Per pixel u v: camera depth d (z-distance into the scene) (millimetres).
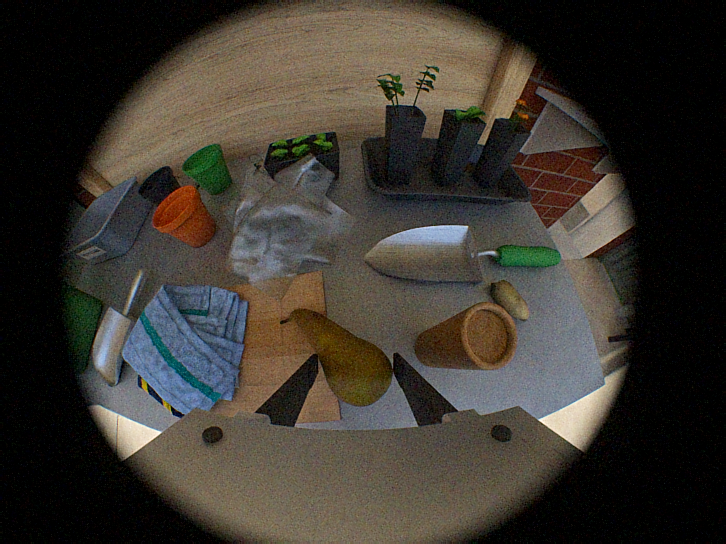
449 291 229
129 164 316
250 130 340
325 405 180
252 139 360
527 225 269
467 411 63
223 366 176
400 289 234
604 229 893
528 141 378
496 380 179
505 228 267
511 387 173
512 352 95
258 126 335
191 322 182
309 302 229
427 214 283
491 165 264
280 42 197
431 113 328
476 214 281
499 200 263
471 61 218
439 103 306
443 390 182
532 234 261
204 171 280
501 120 215
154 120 253
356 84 278
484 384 179
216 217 312
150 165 343
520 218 276
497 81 230
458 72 242
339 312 227
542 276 228
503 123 220
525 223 271
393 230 272
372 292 235
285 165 277
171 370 143
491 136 234
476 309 109
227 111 289
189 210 221
